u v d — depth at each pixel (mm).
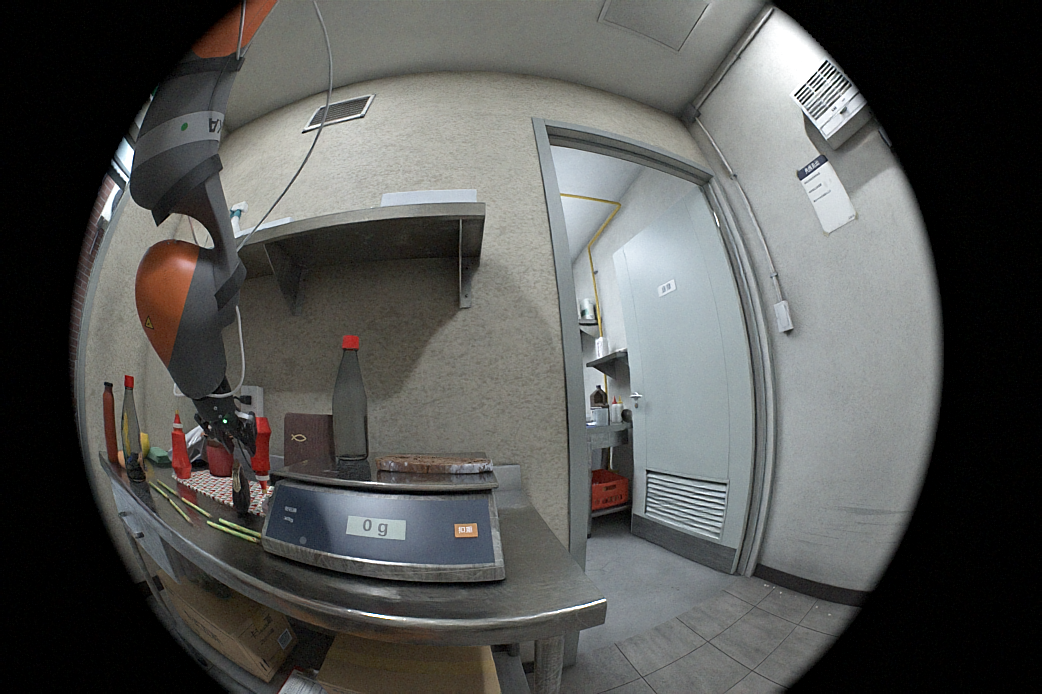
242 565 161
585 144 1021
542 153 880
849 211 336
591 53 837
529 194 843
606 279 2568
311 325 683
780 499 721
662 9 409
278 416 624
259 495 397
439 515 305
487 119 900
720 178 1035
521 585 250
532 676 524
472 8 573
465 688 279
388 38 667
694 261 1286
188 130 64
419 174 809
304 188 751
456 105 902
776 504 736
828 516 412
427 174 812
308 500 284
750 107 616
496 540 284
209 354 213
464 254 755
